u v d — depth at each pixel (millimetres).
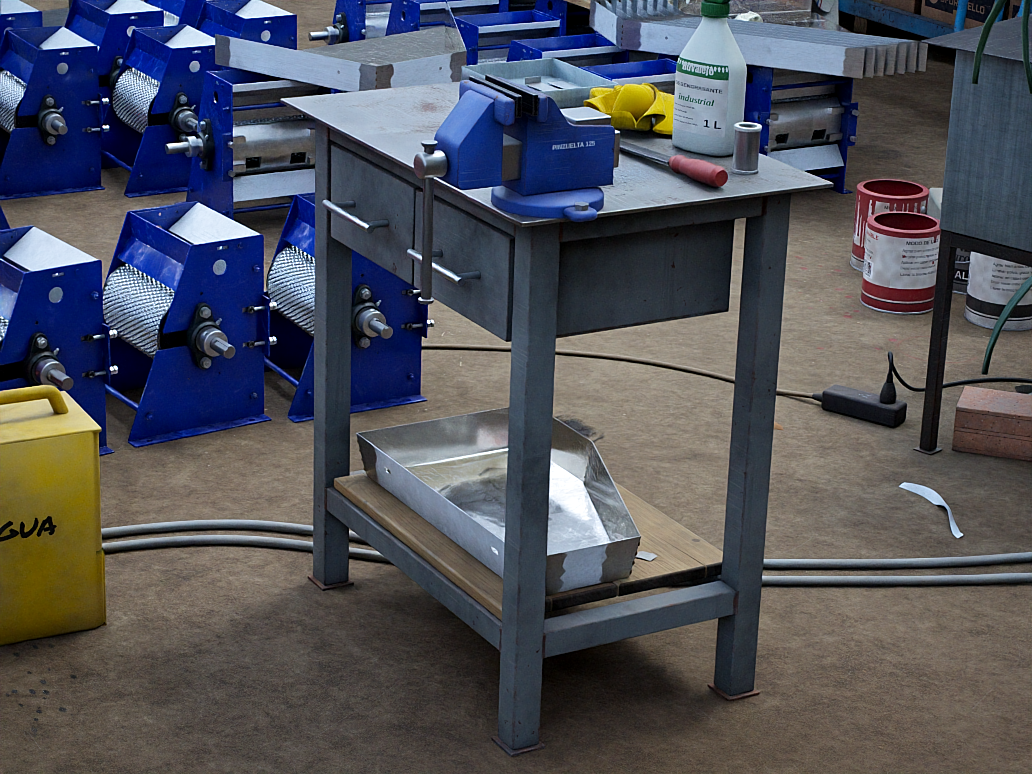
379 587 3912
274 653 3675
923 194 5597
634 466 4448
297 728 3452
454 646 3718
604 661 3687
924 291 5356
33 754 3355
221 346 4419
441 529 3627
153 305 4487
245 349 4560
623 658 3699
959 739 3489
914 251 5311
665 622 3471
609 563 3465
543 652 3371
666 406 4754
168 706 3502
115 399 4686
